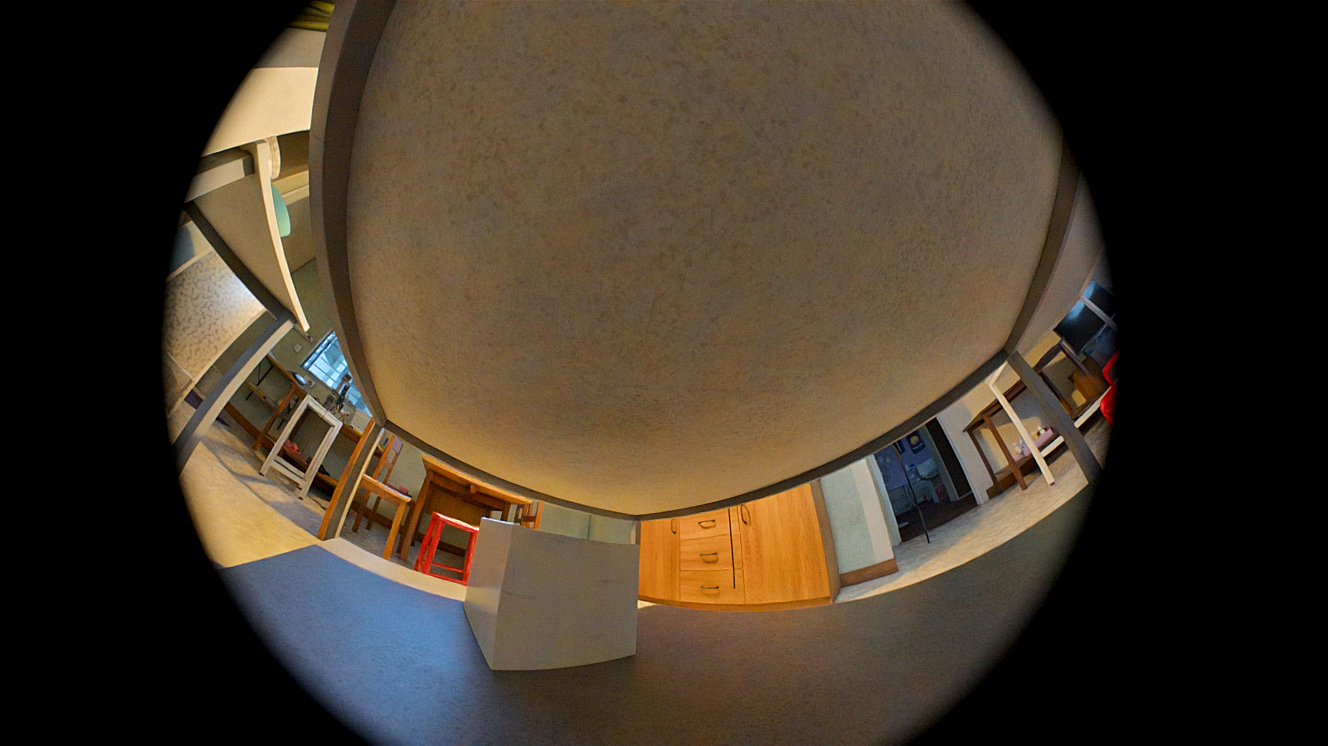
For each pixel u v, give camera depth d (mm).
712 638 316
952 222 111
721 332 253
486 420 426
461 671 95
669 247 192
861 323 229
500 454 567
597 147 136
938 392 351
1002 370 447
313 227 100
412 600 213
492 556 316
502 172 143
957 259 136
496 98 99
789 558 922
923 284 174
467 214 164
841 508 1120
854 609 235
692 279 212
